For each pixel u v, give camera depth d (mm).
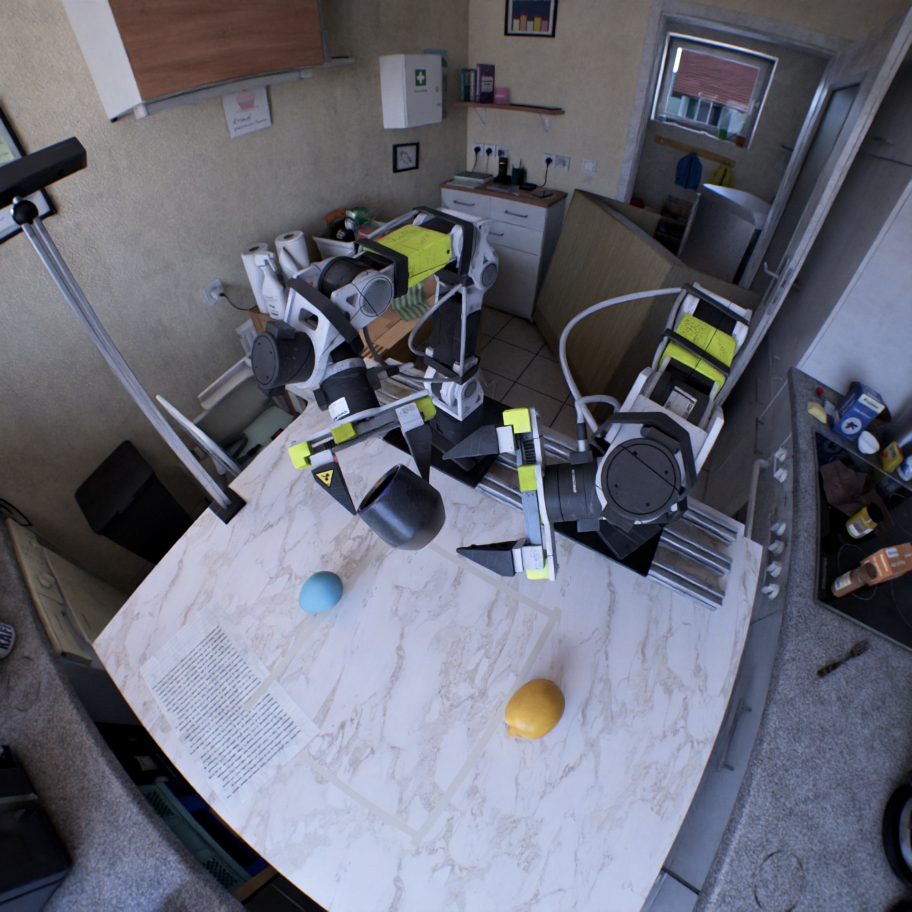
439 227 426
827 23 714
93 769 393
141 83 486
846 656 519
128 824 352
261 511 687
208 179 993
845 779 381
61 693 459
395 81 1285
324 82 1108
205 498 1647
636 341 1529
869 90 517
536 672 531
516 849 370
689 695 491
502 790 425
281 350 337
